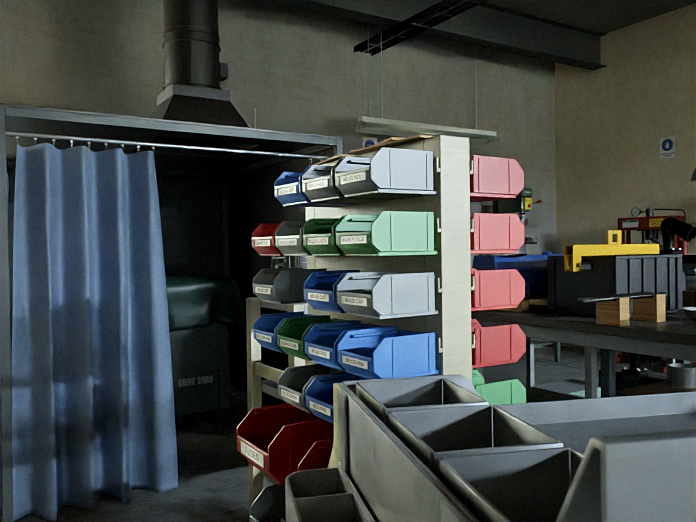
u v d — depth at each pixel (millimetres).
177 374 4116
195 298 4116
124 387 2909
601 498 206
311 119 5631
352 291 1005
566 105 7194
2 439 2697
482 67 6724
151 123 3017
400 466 405
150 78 4882
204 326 4145
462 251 991
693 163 5988
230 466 3401
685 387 3179
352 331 1005
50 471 2736
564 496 405
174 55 3688
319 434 1167
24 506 2798
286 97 5499
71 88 4586
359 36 5896
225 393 4272
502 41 6035
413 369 946
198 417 4431
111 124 2922
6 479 2707
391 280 923
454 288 983
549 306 2453
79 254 2831
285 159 4117
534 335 2316
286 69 5497
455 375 642
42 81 4486
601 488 206
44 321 2756
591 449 211
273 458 1117
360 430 515
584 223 7019
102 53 4697
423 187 954
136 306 3063
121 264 2895
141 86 4846
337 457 595
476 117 6073
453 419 509
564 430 640
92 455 2833
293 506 485
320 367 1219
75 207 2844
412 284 944
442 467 380
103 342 2995
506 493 396
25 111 2736
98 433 2989
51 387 2733
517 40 6142
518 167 1062
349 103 5842
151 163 2964
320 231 1099
